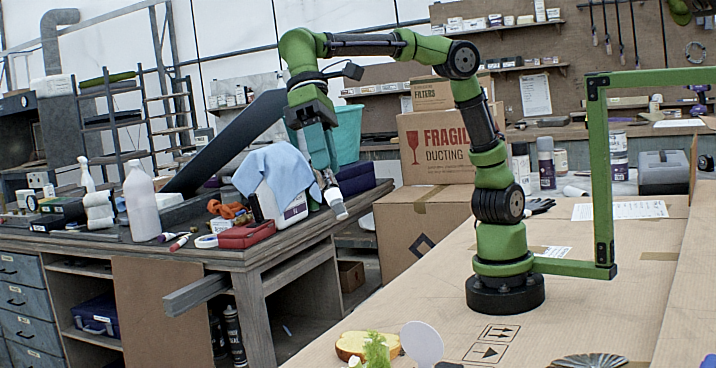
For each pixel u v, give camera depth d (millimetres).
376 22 5306
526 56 4359
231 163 3034
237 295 1972
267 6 5826
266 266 2039
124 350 2249
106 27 7035
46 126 6256
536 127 4122
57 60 6898
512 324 1166
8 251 2982
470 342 1117
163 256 2091
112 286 2917
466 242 1746
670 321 940
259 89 5594
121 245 2198
